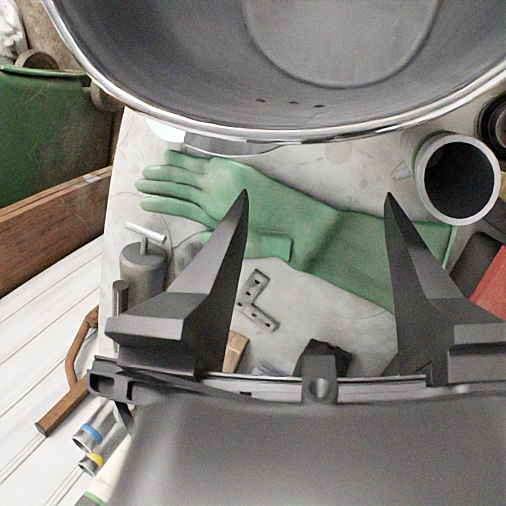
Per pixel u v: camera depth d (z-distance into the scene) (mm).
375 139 283
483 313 92
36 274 1035
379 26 235
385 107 112
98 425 505
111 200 417
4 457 563
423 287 111
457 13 169
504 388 81
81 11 127
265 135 110
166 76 151
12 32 1343
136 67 141
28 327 848
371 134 98
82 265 1151
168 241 409
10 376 703
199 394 116
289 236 337
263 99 165
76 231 1182
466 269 258
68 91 1086
